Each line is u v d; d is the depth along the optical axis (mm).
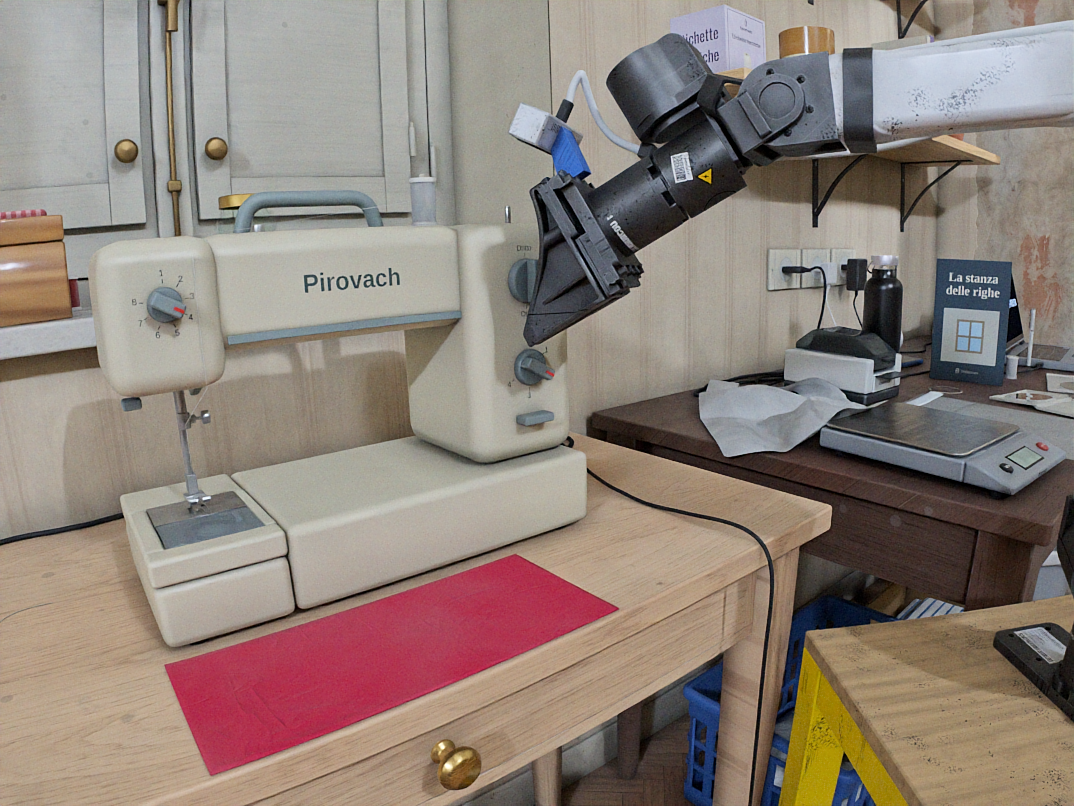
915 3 1680
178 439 755
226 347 476
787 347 1478
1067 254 1620
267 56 978
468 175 1196
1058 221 1622
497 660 445
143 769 331
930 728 423
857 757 456
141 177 898
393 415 924
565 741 552
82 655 438
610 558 596
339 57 1048
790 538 640
